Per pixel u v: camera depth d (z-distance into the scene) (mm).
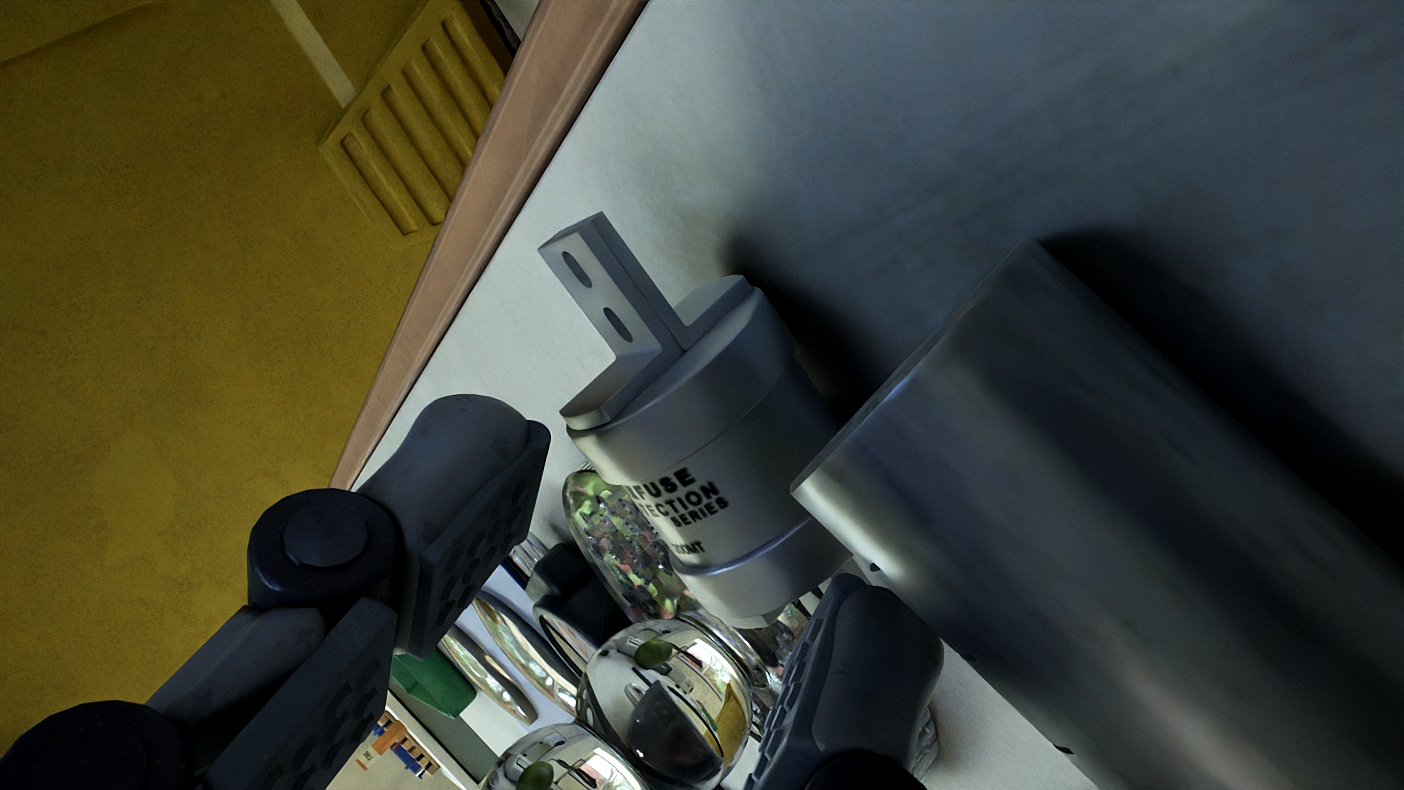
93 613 1222
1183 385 83
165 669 1275
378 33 1340
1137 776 81
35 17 1117
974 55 87
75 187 1171
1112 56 78
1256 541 77
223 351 1282
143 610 1254
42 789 74
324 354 1357
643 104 123
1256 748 75
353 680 90
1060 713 82
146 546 1249
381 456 379
